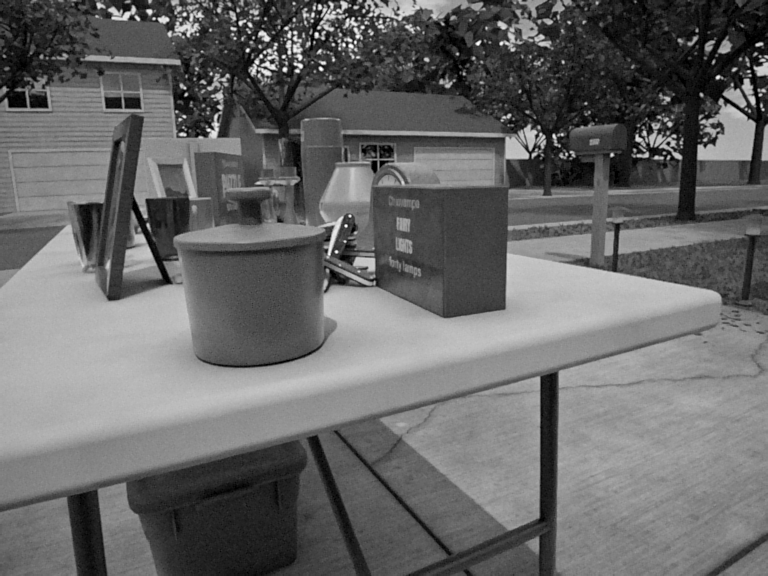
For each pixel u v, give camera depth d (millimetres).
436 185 534
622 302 528
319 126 1160
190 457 316
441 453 1660
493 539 693
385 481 1516
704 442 1666
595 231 4723
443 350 402
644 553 1185
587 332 467
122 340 440
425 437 1765
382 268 608
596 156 4608
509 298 557
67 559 1201
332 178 1060
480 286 494
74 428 287
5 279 4943
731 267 4572
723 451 1607
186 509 1021
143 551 1232
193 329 381
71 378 356
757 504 1338
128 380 351
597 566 1152
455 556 663
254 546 1123
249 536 1111
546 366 449
